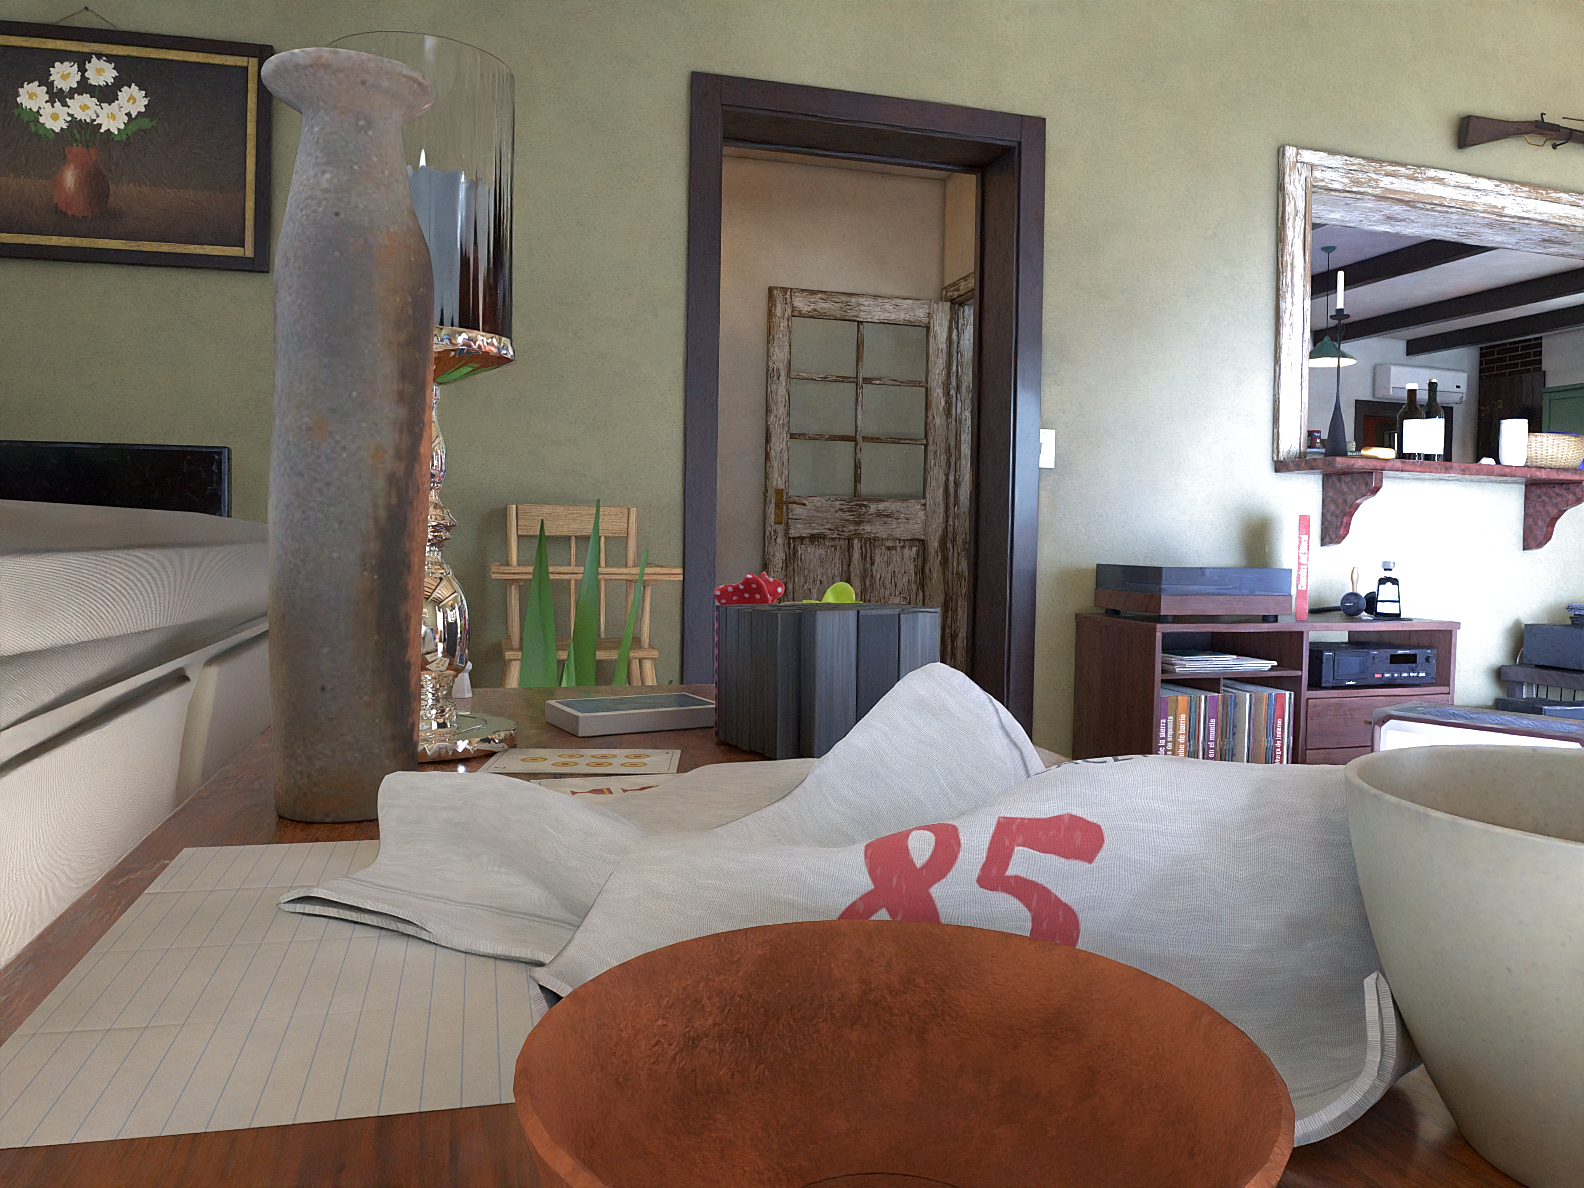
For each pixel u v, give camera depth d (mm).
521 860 325
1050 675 3542
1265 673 3185
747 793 407
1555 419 8848
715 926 246
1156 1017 186
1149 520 3615
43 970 281
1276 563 3756
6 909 424
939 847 227
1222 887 225
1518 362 9541
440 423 3014
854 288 5604
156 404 2822
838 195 5561
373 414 431
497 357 581
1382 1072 209
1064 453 3522
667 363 3173
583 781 519
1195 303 3629
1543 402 8945
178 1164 196
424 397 452
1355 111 3772
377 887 343
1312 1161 205
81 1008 259
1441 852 186
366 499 431
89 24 2737
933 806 278
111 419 2794
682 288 3175
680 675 3221
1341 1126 206
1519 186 3941
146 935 308
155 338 2814
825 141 3431
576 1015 176
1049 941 207
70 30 2706
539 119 3048
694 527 3200
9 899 425
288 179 2883
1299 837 233
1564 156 4038
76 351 2765
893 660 585
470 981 284
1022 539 3480
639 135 3124
